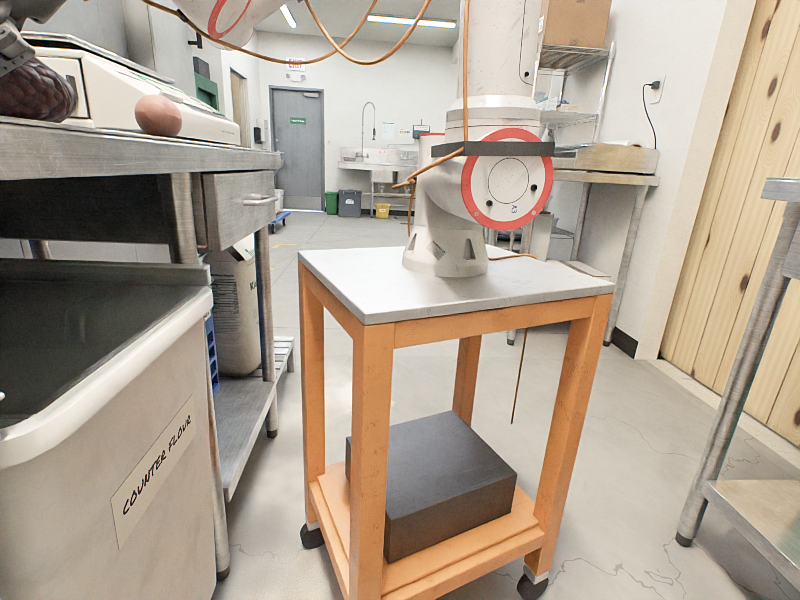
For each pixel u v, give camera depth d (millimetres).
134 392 441
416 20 444
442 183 526
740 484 931
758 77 1598
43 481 324
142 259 1721
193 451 616
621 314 2174
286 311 2447
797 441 1417
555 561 960
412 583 680
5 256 1071
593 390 1738
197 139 827
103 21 1432
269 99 6720
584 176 1868
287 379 1690
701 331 1836
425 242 637
